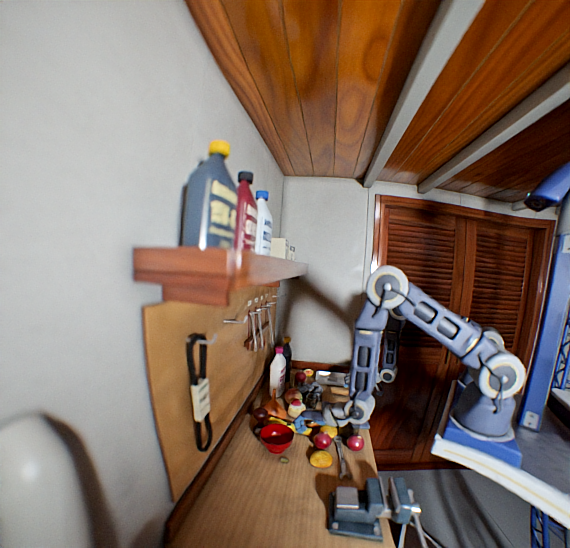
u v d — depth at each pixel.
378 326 0.534
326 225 1.402
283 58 0.442
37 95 0.183
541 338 0.468
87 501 0.245
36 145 0.181
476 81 0.442
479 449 0.415
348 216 1.381
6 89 0.170
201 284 0.312
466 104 0.511
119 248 0.299
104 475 0.261
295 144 0.950
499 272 1.353
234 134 0.637
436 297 1.434
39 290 0.189
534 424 0.475
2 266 0.166
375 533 0.411
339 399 1.102
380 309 0.518
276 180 1.219
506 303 1.365
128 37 0.255
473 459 0.414
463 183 1.103
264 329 1.079
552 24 0.366
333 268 1.420
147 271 0.325
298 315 1.473
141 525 0.329
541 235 1.221
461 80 0.444
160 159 0.356
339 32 0.370
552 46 0.393
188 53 0.360
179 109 0.371
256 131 0.819
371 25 0.354
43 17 0.192
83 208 0.229
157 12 0.295
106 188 0.257
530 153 0.686
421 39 0.369
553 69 0.428
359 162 1.091
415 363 1.485
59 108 0.195
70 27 0.206
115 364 0.296
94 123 0.224
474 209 1.257
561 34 0.380
